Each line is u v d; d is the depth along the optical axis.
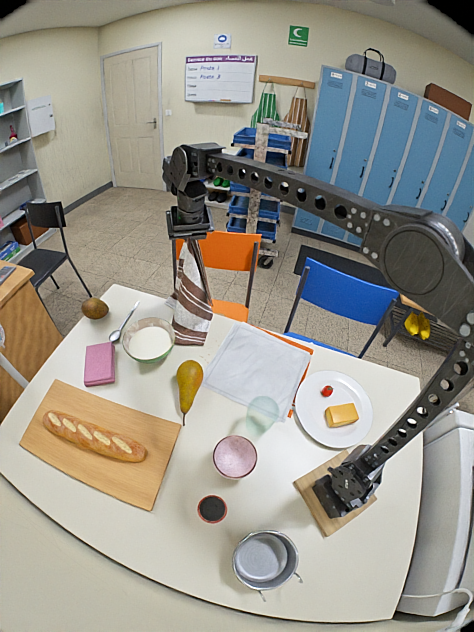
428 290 0.170
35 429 0.543
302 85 1.900
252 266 1.133
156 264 2.238
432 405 0.224
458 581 0.221
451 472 0.450
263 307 1.949
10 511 0.327
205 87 2.195
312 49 1.554
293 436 0.605
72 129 2.413
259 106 2.205
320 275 0.978
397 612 0.330
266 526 0.463
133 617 0.204
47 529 0.375
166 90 2.321
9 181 1.831
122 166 3.316
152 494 0.485
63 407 0.595
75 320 1.768
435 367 1.645
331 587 0.357
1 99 1.276
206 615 0.297
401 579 0.336
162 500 0.490
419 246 0.162
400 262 0.183
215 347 0.773
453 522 0.348
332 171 2.087
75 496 0.465
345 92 1.498
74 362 0.704
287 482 0.530
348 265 2.401
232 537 0.445
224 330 0.817
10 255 2.163
